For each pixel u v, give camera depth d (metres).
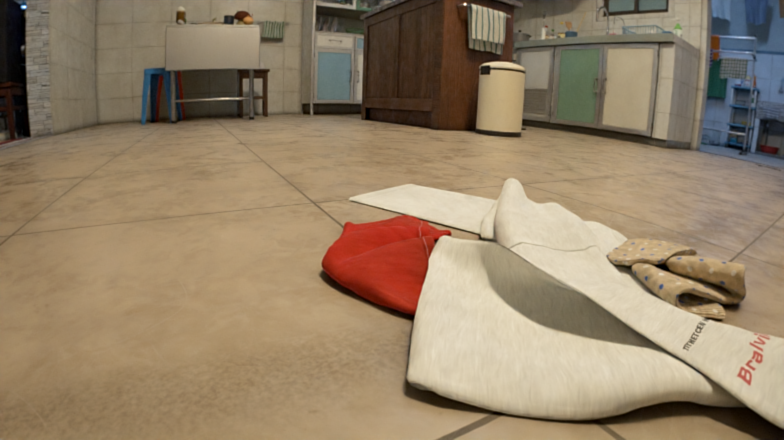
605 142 2.181
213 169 0.744
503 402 0.163
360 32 4.044
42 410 0.128
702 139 5.068
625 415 0.155
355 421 0.158
